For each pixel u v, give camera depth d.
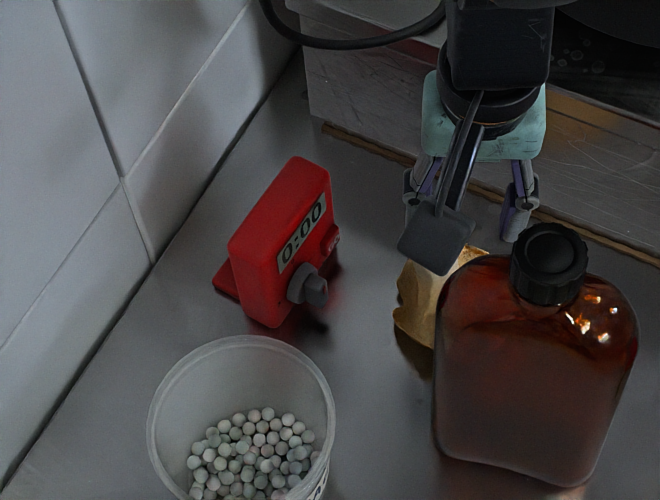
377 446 0.696
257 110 0.833
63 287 0.678
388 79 0.730
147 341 0.737
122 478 0.695
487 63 0.486
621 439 0.691
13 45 0.548
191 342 0.735
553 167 0.720
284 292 0.712
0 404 0.667
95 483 0.694
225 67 0.759
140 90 0.670
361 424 0.703
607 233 0.748
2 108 0.558
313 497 0.640
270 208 0.680
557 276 0.504
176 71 0.700
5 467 0.702
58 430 0.711
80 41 0.596
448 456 0.691
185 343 0.735
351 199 0.780
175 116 0.722
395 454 0.693
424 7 0.694
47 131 0.600
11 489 0.695
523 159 0.556
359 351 0.726
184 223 0.779
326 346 0.729
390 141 0.784
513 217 0.617
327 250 0.734
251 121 0.816
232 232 0.772
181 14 0.680
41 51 0.569
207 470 0.692
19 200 0.601
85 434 0.709
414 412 0.705
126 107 0.662
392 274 0.751
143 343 0.736
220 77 0.758
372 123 0.777
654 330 0.723
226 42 0.747
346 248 0.762
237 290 0.742
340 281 0.750
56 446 0.706
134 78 0.658
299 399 0.675
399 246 0.486
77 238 0.670
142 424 0.710
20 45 0.552
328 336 0.732
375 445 0.696
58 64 0.586
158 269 0.761
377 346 0.727
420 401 0.708
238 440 0.702
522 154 0.550
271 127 0.812
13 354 0.658
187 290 0.753
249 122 0.828
